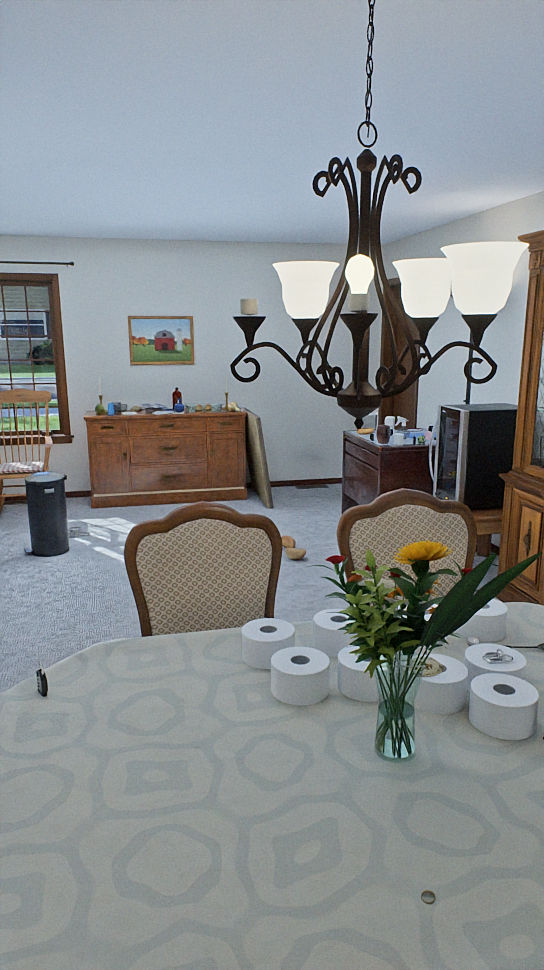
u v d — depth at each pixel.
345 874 1.066
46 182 3.890
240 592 2.060
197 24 1.894
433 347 5.766
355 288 1.125
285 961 0.923
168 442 6.250
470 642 1.836
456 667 1.553
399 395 6.852
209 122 2.769
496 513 4.263
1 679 3.195
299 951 0.938
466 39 2.005
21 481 6.525
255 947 0.944
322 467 7.141
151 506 6.300
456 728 1.450
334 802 1.225
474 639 1.841
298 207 4.678
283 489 6.950
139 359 6.485
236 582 2.056
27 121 2.765
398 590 1.399
